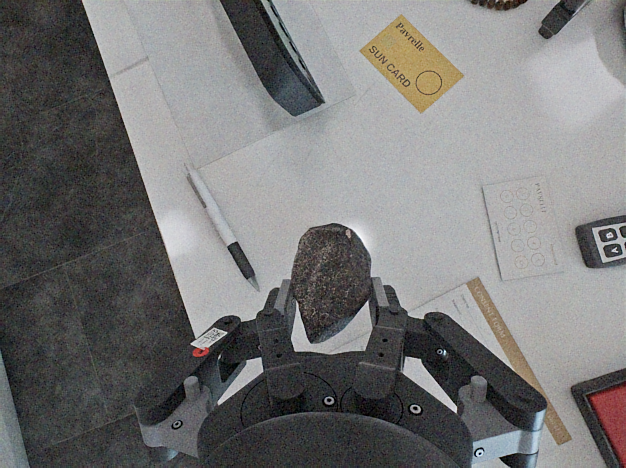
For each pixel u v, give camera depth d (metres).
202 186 0.312
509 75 0.312
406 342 0.154
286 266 0.309
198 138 0.326
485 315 0.292
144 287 1.238
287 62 0.234
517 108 0.309
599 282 0.290
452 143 0.310
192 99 0.330
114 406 1.203
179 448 0.113
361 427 0.070
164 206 0.322
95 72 1.334
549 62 0.311
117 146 1.298
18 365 1.241
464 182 0.306
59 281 1.261
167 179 0.325
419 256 0.302
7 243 1.289
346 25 0.328
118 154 1.295
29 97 1.342
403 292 0.300
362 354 0.134
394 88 0.318
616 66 0.307
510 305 0.293
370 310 0.191
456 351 0.129
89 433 1.200
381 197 0.309
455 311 0.294
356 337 0.299
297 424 0.072
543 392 0.283
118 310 1.236
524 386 0.111
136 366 1.212
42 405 1.221
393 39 0.323
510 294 0.294
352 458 0.064
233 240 0.306
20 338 1.250
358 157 0.314
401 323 0.149
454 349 0.130
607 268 0.291
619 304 0.287
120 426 1.195
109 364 1.219
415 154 0.311
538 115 0.307
